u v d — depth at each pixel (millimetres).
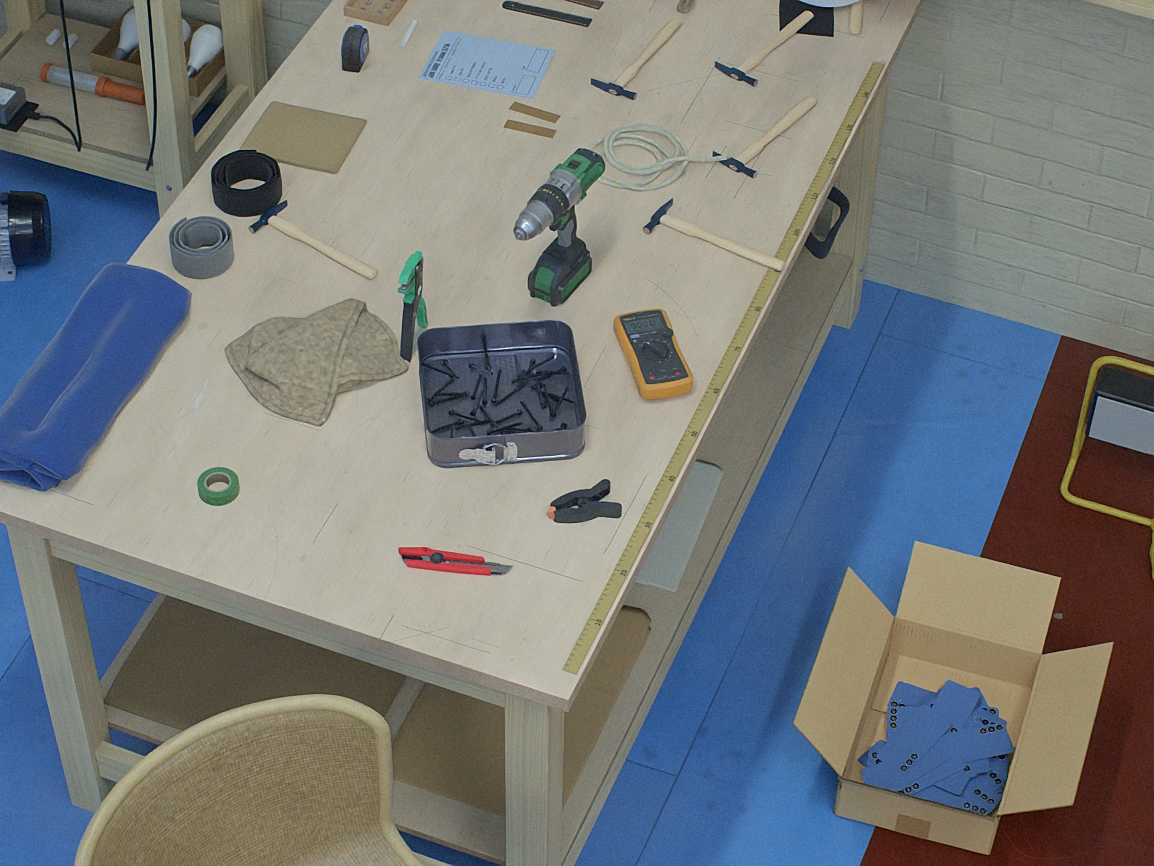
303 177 4224
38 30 5540
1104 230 4972
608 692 4291
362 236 4122
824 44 4498
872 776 4392
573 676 3496
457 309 4004
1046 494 4894
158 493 3723
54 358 3847
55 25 5553
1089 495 4894
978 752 4417
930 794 4363
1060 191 4948
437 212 4165
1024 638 4481
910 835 4332
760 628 4654
